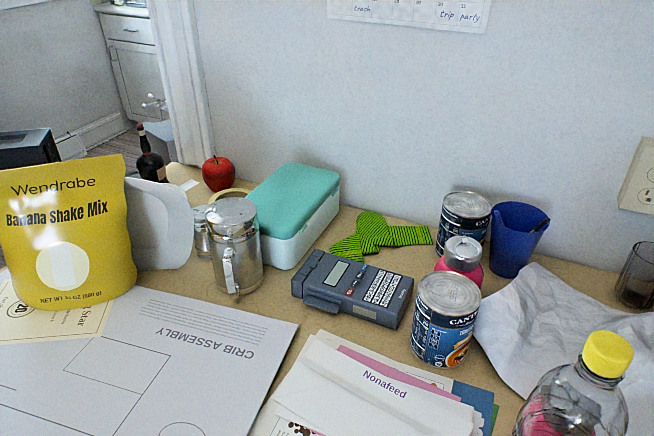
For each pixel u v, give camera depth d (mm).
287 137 1012
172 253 831
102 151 3281
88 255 696
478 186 879
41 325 710
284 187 910
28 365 649
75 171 649
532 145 796
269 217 823
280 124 1002
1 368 645
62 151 3079
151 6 962
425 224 975
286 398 612
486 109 798
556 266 858
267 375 641
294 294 786
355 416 588
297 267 853
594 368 345
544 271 811
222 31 944
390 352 692
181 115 1089
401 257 878
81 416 586
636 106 700
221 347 680
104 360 658
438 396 611
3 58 2652
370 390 612
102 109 3349
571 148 771
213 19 939
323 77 900
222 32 945
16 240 665
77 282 705
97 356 664
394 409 590
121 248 725
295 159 1034
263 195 885
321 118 950
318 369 636
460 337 633
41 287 698
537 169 814
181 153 1155
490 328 670
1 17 2591
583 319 741
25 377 633
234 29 930
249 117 1029
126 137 3479
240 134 1065
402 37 796
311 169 973
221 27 940
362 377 626
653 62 663
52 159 2410
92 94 3243
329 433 574
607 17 659
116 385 625
